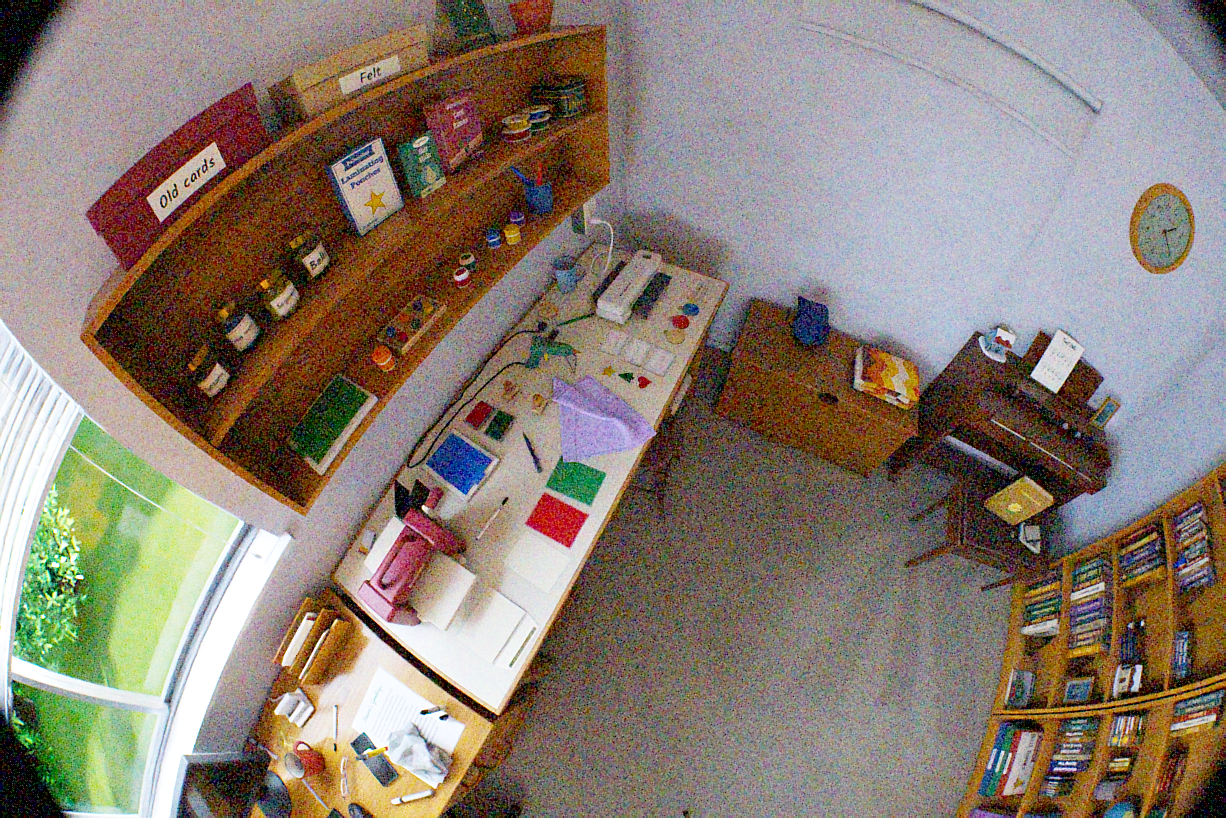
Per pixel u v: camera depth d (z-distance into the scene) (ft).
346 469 2.815
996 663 3.895
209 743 1.227
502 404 3.861
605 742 3.952
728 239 5.613
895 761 3.371
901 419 4.839
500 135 2.761
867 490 5.899
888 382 4.778
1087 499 3.959
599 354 4.213
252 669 1.924
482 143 2.449
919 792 2.938
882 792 3.105
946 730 3.464
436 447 3.583
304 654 2.207
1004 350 3.955
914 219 3.881
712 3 2.952
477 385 3.989
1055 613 3.313
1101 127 1.384
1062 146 1.913
